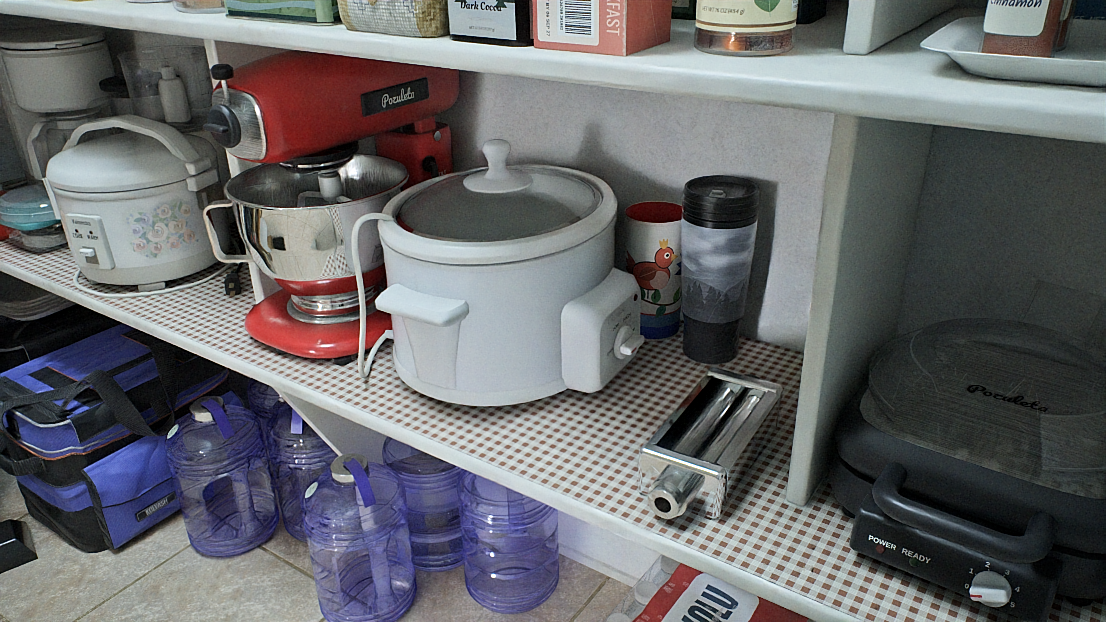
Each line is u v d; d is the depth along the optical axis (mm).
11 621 1363
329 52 790
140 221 1218
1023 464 680
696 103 1022
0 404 1432
